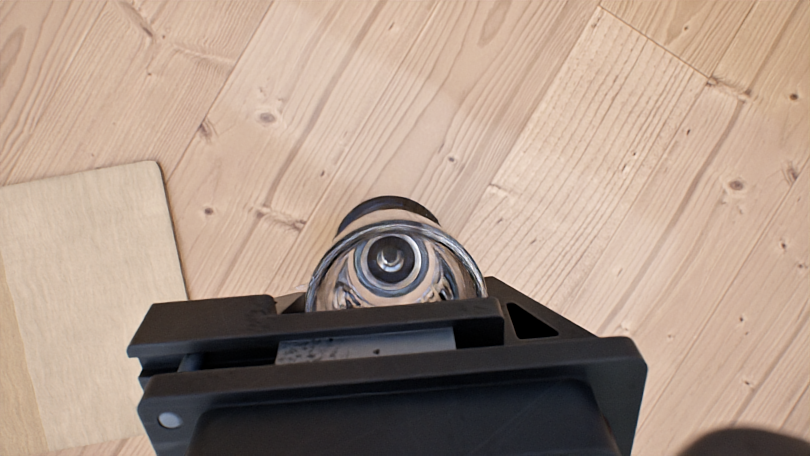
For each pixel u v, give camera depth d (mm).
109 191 297
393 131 305
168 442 119
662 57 309
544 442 101
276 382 114
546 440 101
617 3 305
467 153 308
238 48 299
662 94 310
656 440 324
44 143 298
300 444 105
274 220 306
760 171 316
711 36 309
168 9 296
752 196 316
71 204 297
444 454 101
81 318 301
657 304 319
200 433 109
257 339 128
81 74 296
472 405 110
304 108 302
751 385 324
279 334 127
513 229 312
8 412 303
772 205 317
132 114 299
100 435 306
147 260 301
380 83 303
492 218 311
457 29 303
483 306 130
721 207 316
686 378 322
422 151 307
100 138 299
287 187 305
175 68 298
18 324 300
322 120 303
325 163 305
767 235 318
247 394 113
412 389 114
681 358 321
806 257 320
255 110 301
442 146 307
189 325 132
